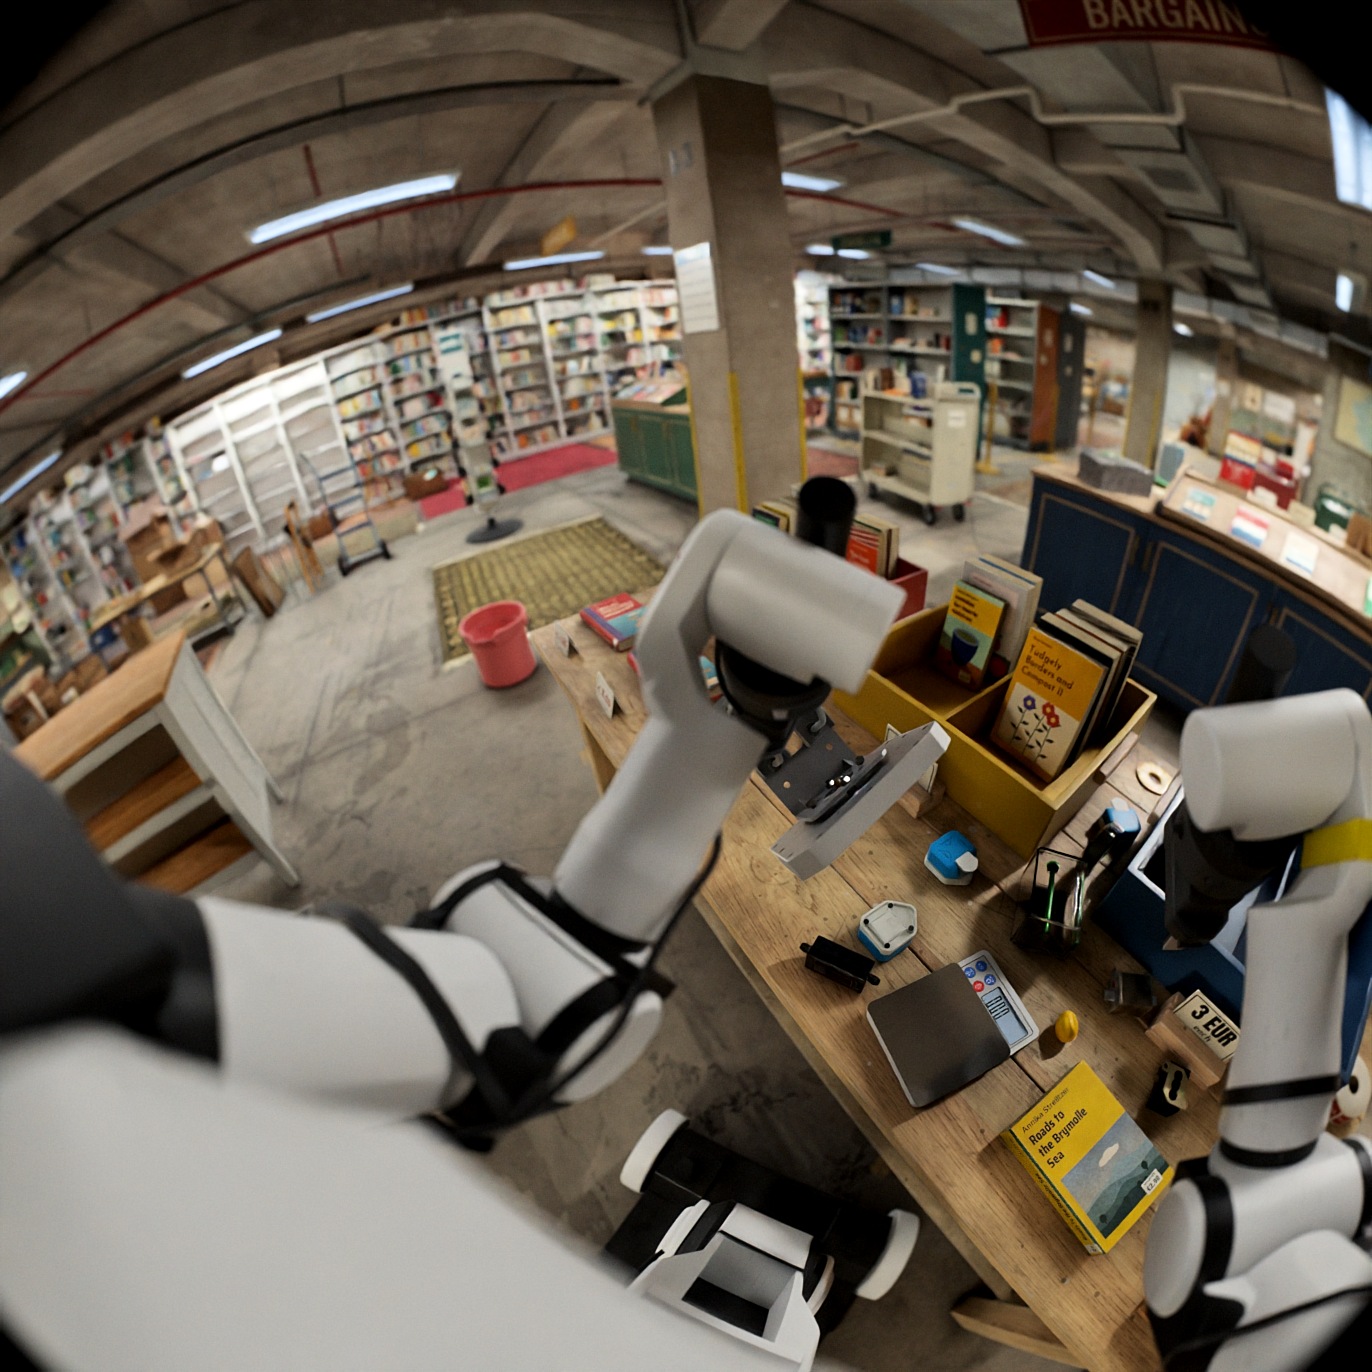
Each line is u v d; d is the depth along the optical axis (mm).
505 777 2025
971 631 882
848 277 8503
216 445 5218
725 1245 377
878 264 7124
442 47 876
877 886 654
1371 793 111
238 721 2653
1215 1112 294
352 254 3966
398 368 5911
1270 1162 87
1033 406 5092
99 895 84
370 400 5940
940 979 518
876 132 2083
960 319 3965
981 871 642
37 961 54
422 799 1976
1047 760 709
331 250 3566
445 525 5002
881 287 4696
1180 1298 66
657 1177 791
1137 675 1846
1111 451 5982
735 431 2211
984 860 652
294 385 5422
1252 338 5695
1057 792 702
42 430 2970
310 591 4246
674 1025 1233
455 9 680
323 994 146
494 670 2442
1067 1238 268
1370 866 103
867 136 2157
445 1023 185
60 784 937
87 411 3063
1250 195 1112
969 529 3475
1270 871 188
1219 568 1324
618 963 245
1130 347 9533
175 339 3656
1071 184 2111
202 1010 104
